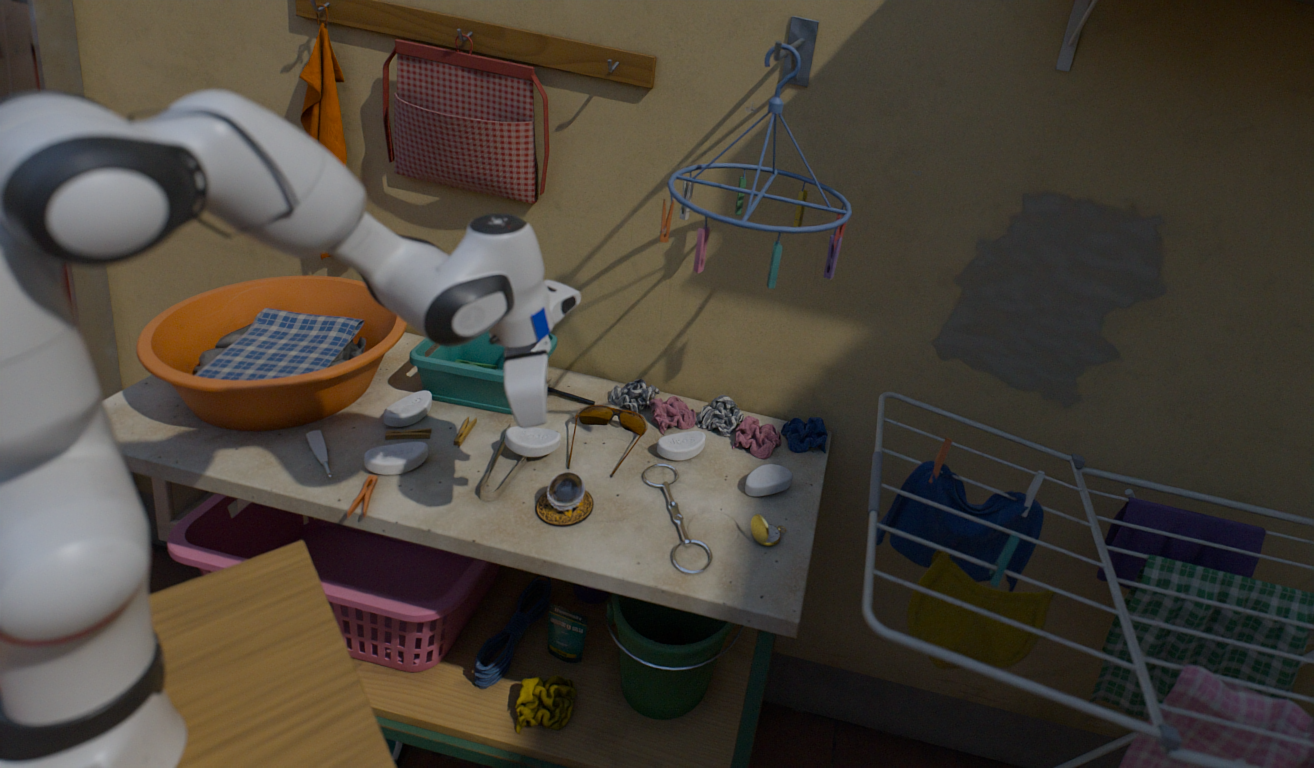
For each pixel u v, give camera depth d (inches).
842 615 68.67
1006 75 52.89
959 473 62.78
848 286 59.08
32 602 23.65
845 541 66.23
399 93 57.86
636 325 62.47
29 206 21.41
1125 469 60.76
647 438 57.51
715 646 55.17
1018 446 61.35
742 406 63.49
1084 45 51.66
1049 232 55.76
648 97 56.59
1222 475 59.85
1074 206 54.96
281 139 28.09
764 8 53.61
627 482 52.71
